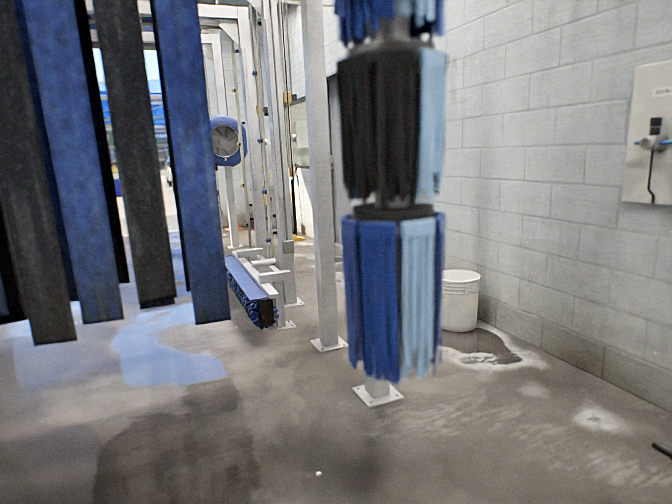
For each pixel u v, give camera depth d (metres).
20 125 1.743
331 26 5.078
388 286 1.308
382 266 1.301
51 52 1.738
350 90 1.239
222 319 2.192
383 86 1.183
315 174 2.693
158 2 1.836
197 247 2.083
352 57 1.207
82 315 1.970
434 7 1.185
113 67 1.815
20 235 1.824
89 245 1.916
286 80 3.349
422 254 1.300
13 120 1.734
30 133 1.758
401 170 1.234
